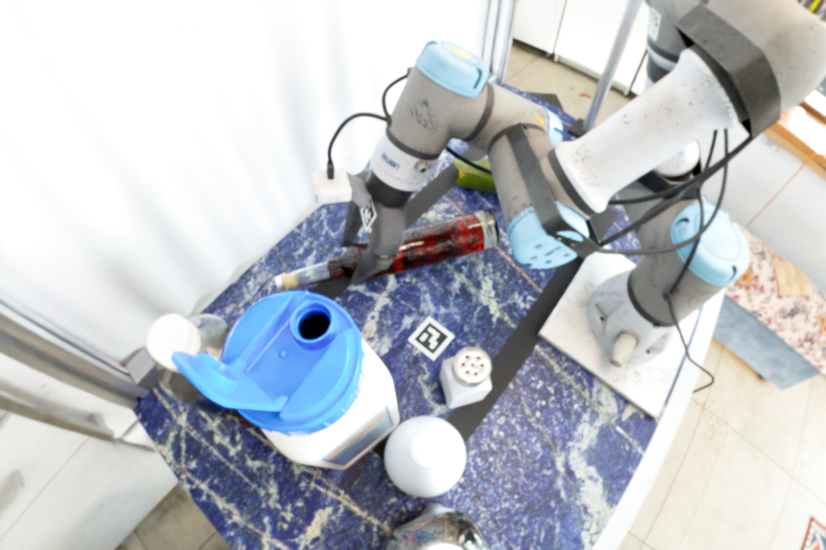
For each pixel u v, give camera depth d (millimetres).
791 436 1121
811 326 954
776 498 1003
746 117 183
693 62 182
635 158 229
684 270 310
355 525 376
